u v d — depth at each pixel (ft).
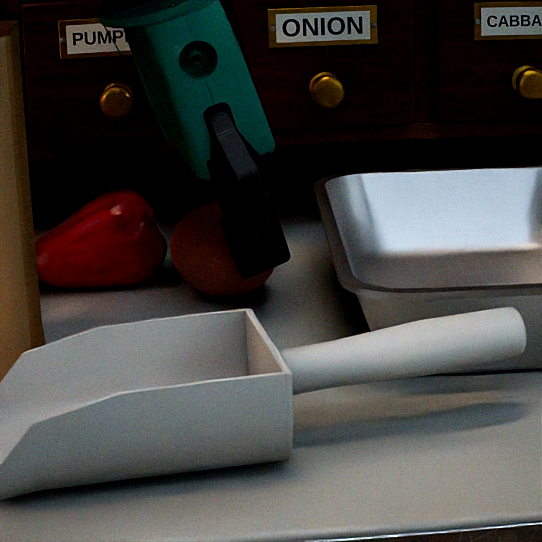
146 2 2.433
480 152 3.701
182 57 2.406
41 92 2.905
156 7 2.389
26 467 1.839
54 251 2.753
